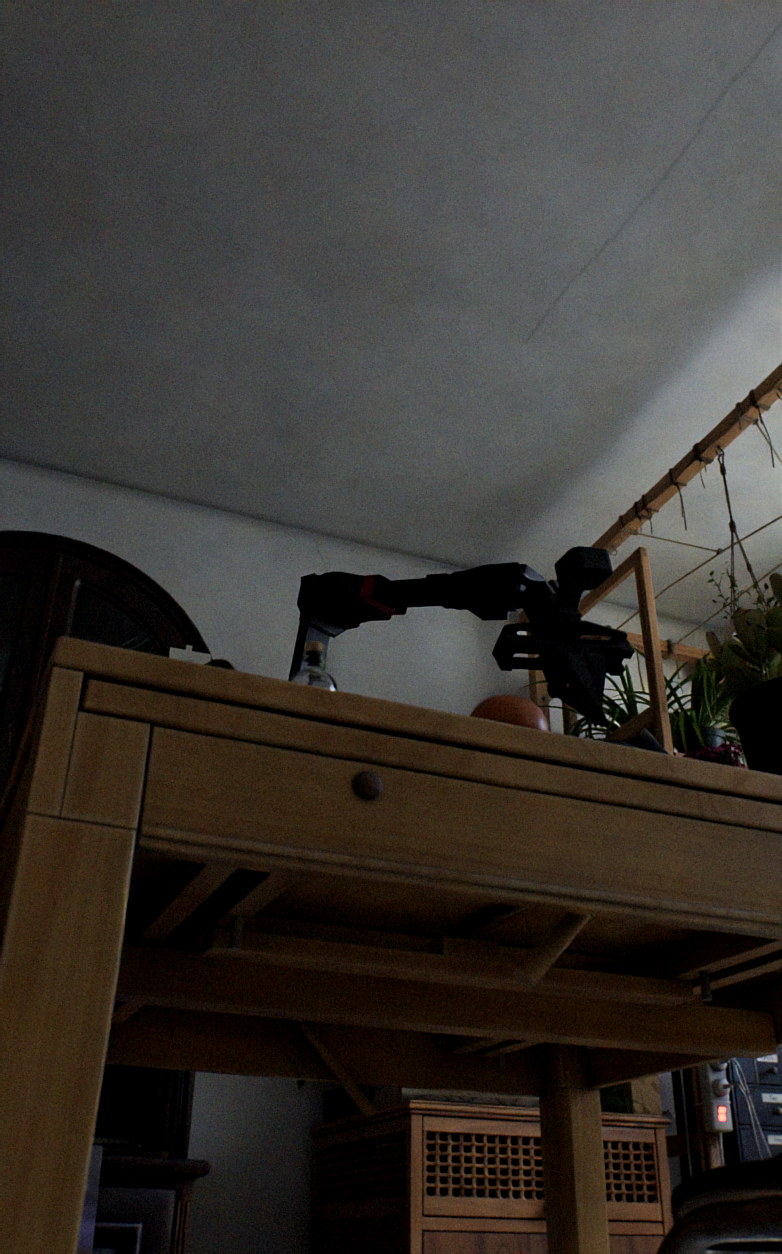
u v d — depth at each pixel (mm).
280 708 729
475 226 2607
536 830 761
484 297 2797
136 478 3466
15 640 2682
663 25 2168
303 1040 1490
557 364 2998
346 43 2217
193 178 2505
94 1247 2061
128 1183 2141
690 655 3959
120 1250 2075
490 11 2153
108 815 650
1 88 2313
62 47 2232
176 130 2397
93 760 663
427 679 3590
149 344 2962
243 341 2947
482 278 2744
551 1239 1490
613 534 3412
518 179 2490
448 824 738
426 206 2560
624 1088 2514
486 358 2984
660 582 3924
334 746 730
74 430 3272
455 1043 1535
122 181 2514
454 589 1323
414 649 3628
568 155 2433
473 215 2579
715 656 1195
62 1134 560
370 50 2229
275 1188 2684
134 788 664
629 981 1107
